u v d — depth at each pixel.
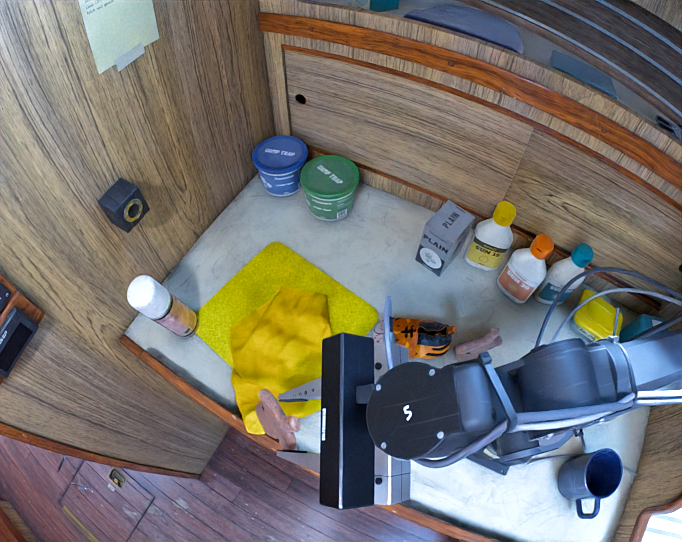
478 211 0.698
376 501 0.264
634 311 0.633
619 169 0.454
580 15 0.509
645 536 0.392
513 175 0.592
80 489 1.137
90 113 0.381
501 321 0.632
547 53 0.556
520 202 0.637
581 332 0.598
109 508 1.114
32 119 0.305
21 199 0.336
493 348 0.606
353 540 1.116
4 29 0.208
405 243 0.717
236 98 0.634
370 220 0.745
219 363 0.594
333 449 0.239
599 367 0.207
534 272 0.570
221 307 0.642
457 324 0.630
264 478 1.238
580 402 0.191
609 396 0.196
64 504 1.086
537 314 0.637
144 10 0.363
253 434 0.504
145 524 1.100
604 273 0.630
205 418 1.097
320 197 0.671
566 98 0.421
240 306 0.644
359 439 0.244
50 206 0.384
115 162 0.460
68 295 0.467
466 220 0.613
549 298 0.628
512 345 0.608
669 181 0.398
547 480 0.481
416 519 0.438
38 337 0.430
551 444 0.369
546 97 0.438
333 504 0.222
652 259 0.537
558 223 0.621
